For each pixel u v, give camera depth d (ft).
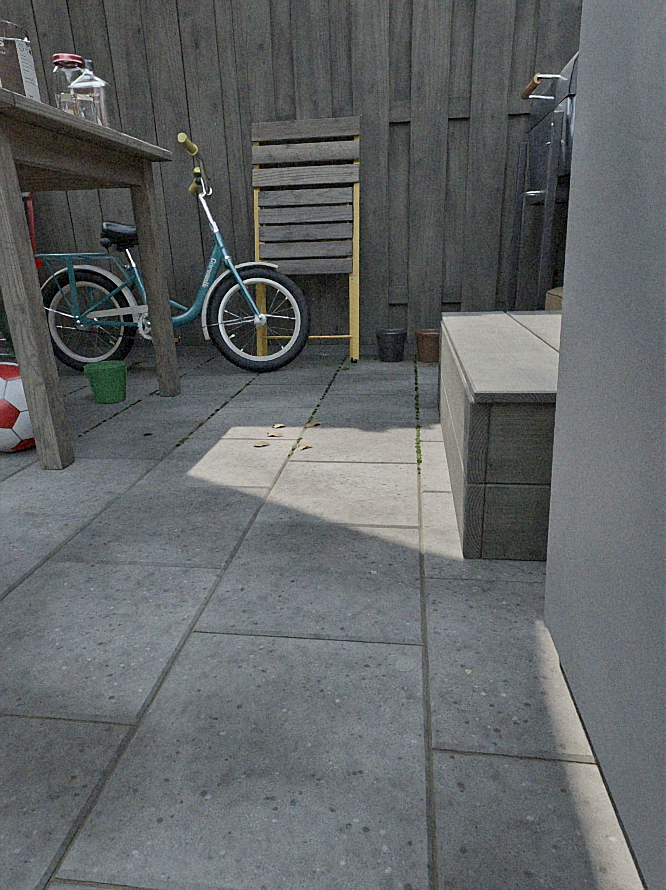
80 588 2.710
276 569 2.810
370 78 7.005
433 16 6.713
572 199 1.707
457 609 2.461
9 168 3.612
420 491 3.676
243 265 6.993
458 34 6.834
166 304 5.930
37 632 2.408
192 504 3.560
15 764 1.794
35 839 1.565
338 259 7.278
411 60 6.892
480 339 3.801
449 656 2.184
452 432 3.601
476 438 2.624
